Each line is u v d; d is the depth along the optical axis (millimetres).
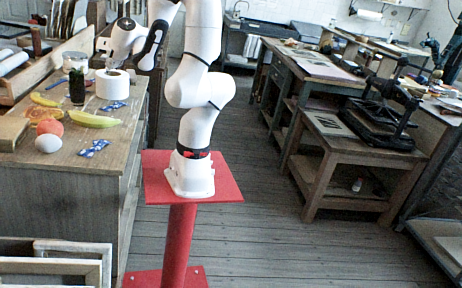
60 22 2229
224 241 2093
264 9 5559
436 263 2262
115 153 1122
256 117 4036
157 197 1062
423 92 2639
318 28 5561
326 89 2678
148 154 1282
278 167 3048
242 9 5523
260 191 2653
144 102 1958
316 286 1903
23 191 1053
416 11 5852
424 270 2178
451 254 2131
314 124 2339
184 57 981
